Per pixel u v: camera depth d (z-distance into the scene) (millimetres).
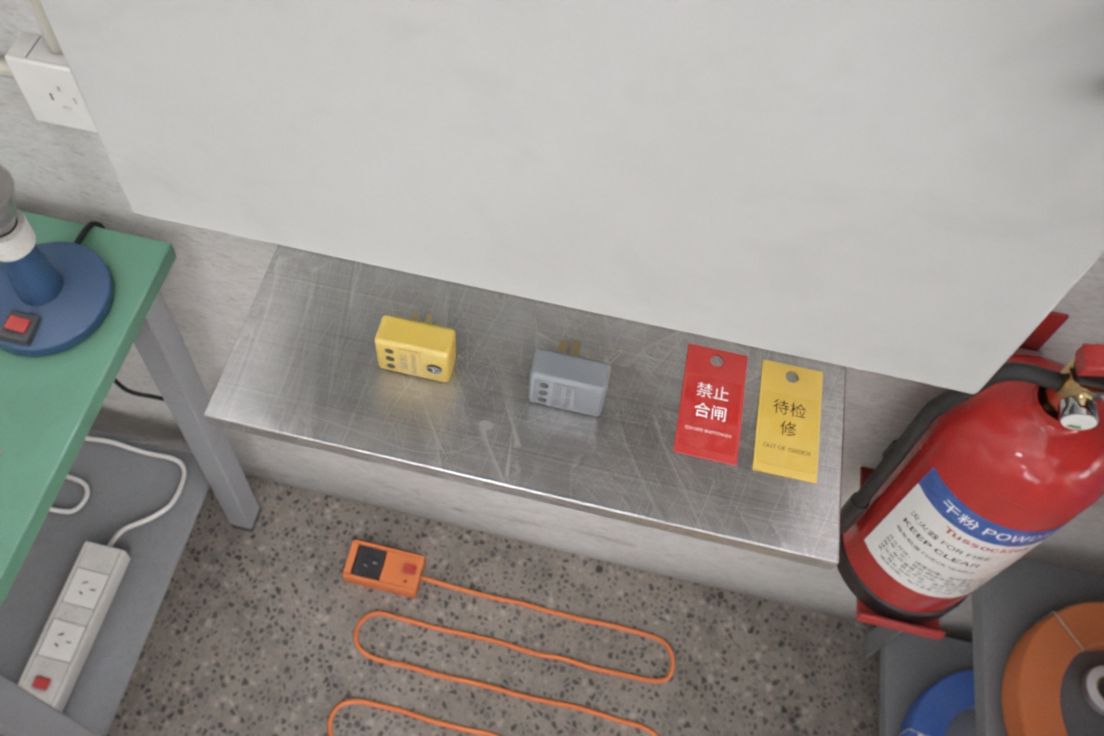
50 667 1370
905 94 494
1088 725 1175
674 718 1576
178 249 1192
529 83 546
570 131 570
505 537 1728
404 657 1613
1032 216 541
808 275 625
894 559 1046
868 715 1588
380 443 909
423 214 666
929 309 625
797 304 652
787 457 913
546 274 690
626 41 507
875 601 1120
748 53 496
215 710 1560
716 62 505
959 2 446
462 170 620
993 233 558
